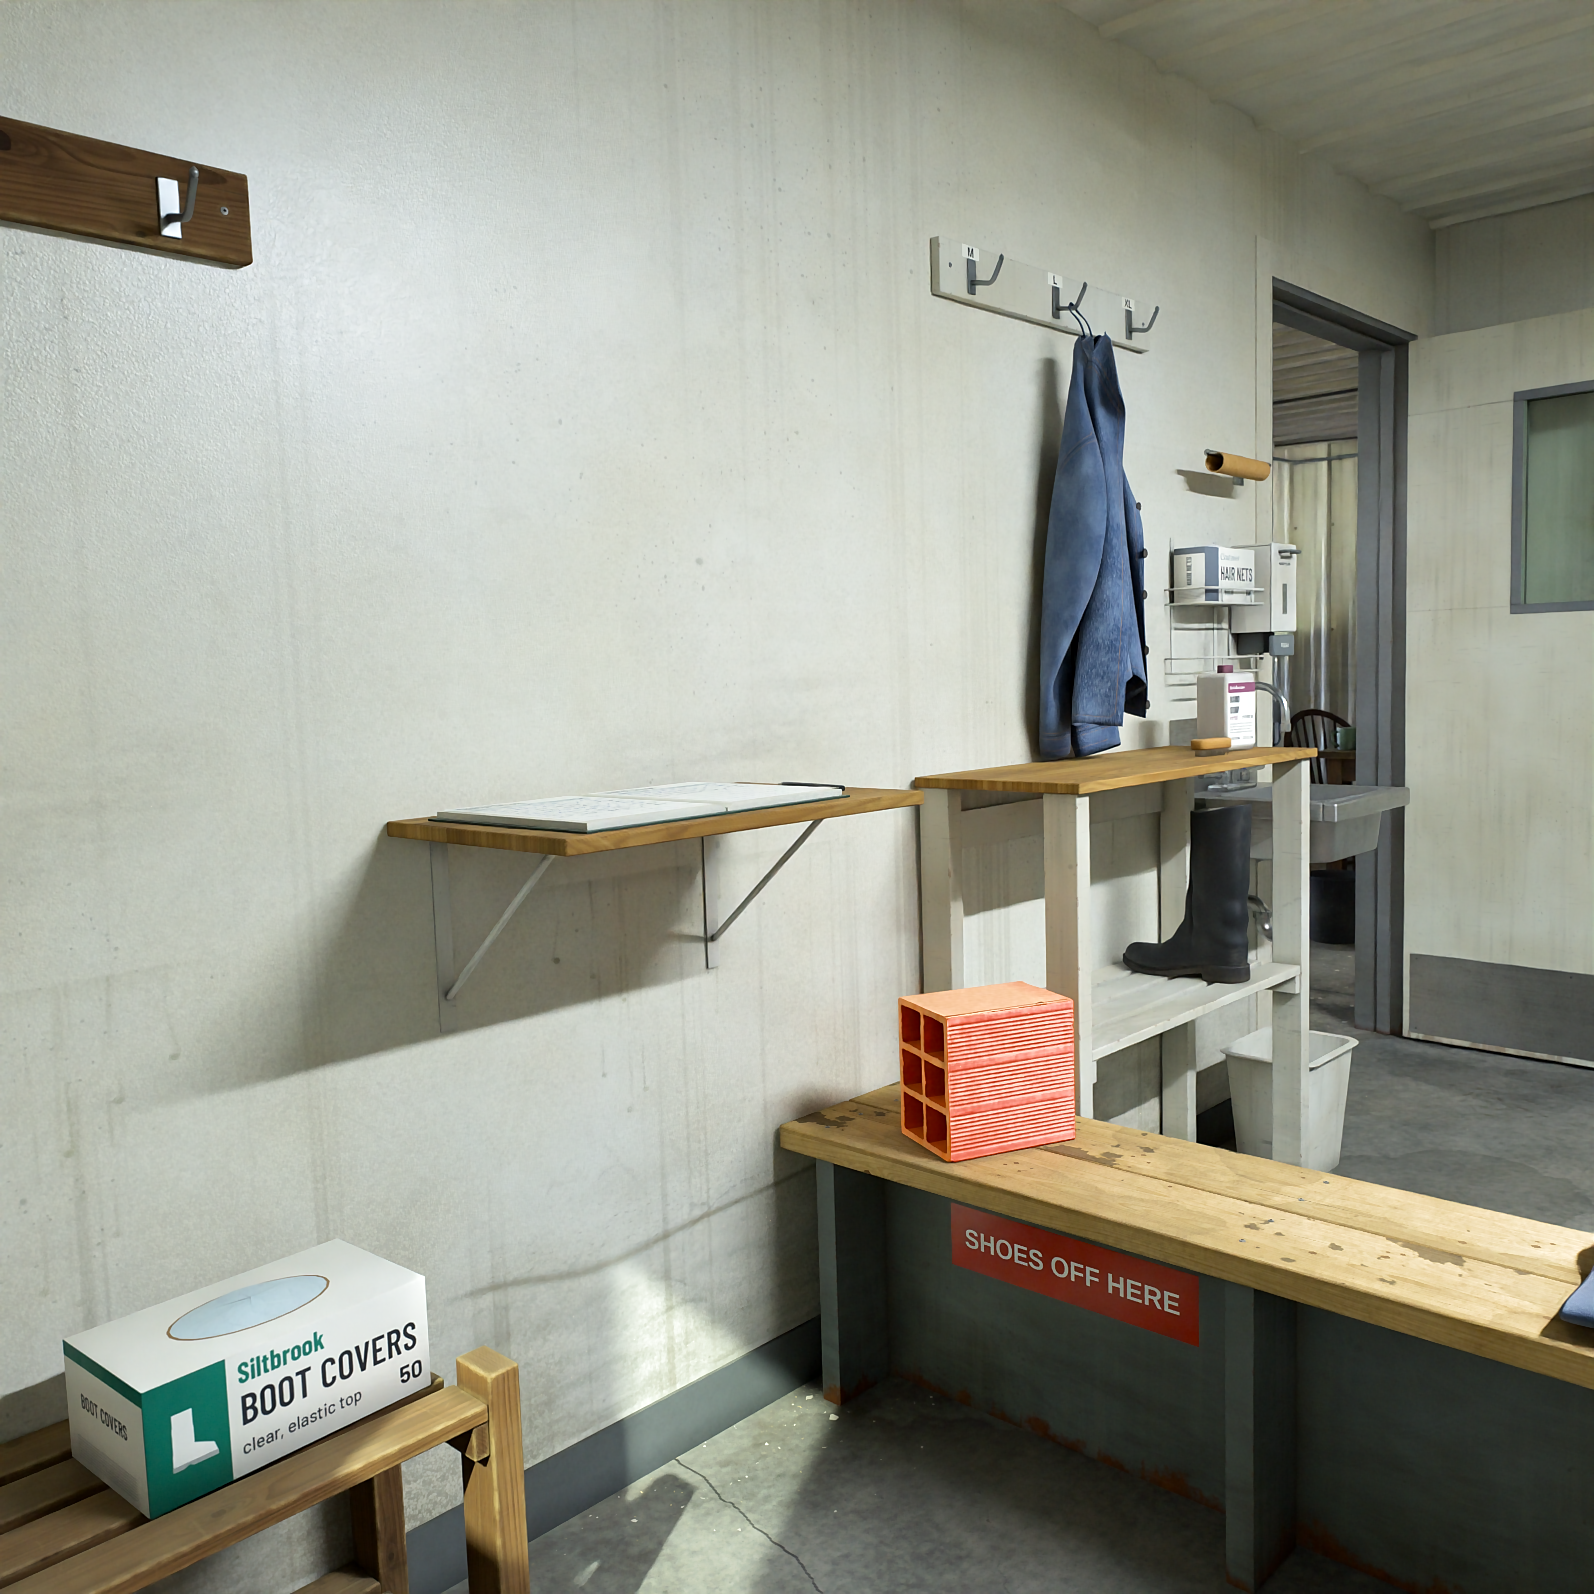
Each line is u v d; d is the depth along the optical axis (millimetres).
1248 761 2613
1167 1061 3086
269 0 1546
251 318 1545
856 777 2321
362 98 1631
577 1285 1935
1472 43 2888
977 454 2528
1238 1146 3117
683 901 2050
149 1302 1508
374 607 1668
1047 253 2664
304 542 1601
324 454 1614
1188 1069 3055
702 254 2026
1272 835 2872
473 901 1786
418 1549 1759
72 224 1390
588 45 1863
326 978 1643
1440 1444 1680
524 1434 1879
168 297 1480
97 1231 1465
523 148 1795
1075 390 2590
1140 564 2632
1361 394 4140
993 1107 2029
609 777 1940
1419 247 4032
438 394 1720
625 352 1930
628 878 1972
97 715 1445
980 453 2534
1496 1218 1753
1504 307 4011
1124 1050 2996
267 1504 1275
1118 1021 2495
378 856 1686
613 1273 1981
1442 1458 1680
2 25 1355
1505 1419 1625
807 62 2168
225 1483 1310
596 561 1908
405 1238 1734
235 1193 1573
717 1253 2130
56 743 1417
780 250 2141
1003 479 2589
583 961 1920
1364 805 2942
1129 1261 1959
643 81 1934
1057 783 2218
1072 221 2721
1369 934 4267
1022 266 2572
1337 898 5554
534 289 1816
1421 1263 1632
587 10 1860
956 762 2519
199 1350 1323
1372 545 4157
